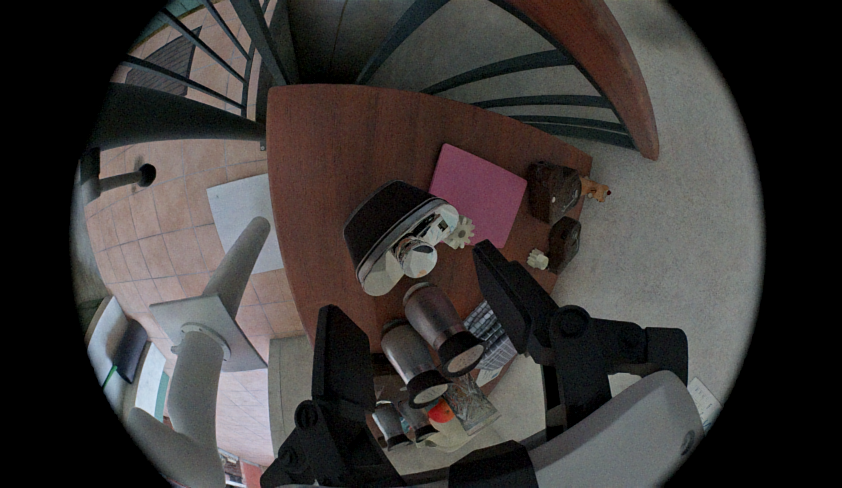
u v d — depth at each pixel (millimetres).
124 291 357
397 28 102
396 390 265
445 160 187
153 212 456
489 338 287
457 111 178
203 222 643
